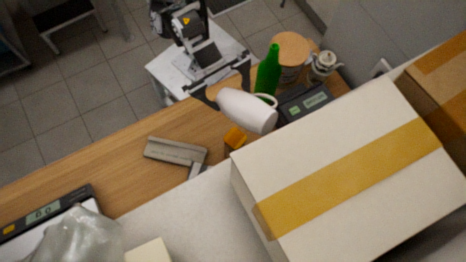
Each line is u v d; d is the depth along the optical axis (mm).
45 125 2066
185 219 538
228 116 758
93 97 2138
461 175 416
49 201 1016
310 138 431
